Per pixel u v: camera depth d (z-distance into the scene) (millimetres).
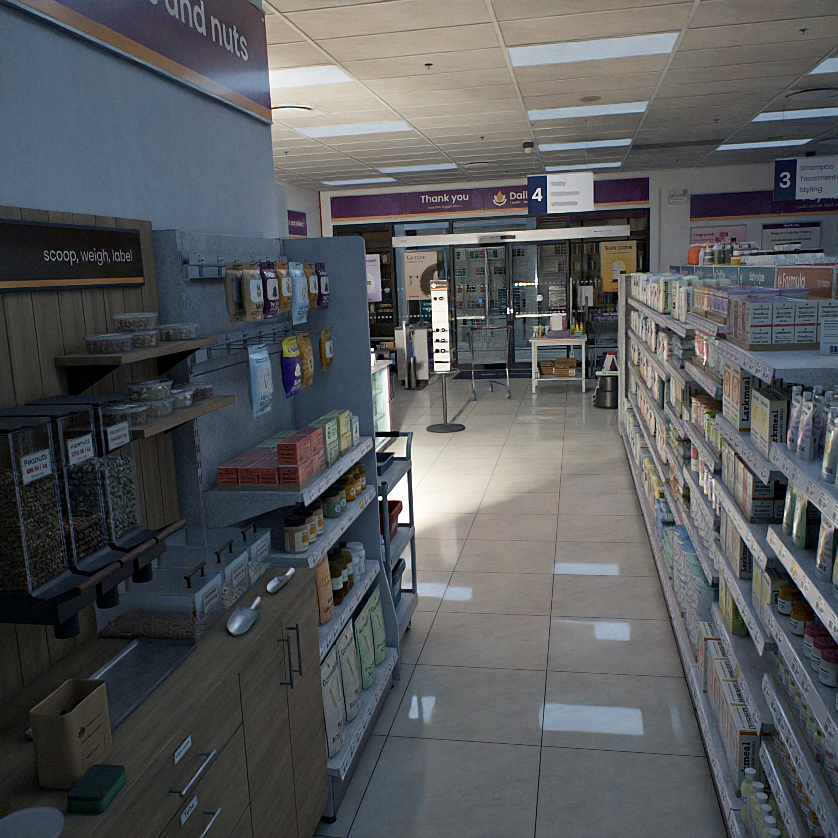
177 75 2620
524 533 5633
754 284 4267
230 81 3023
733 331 2885
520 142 10112
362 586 3256
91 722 1529
